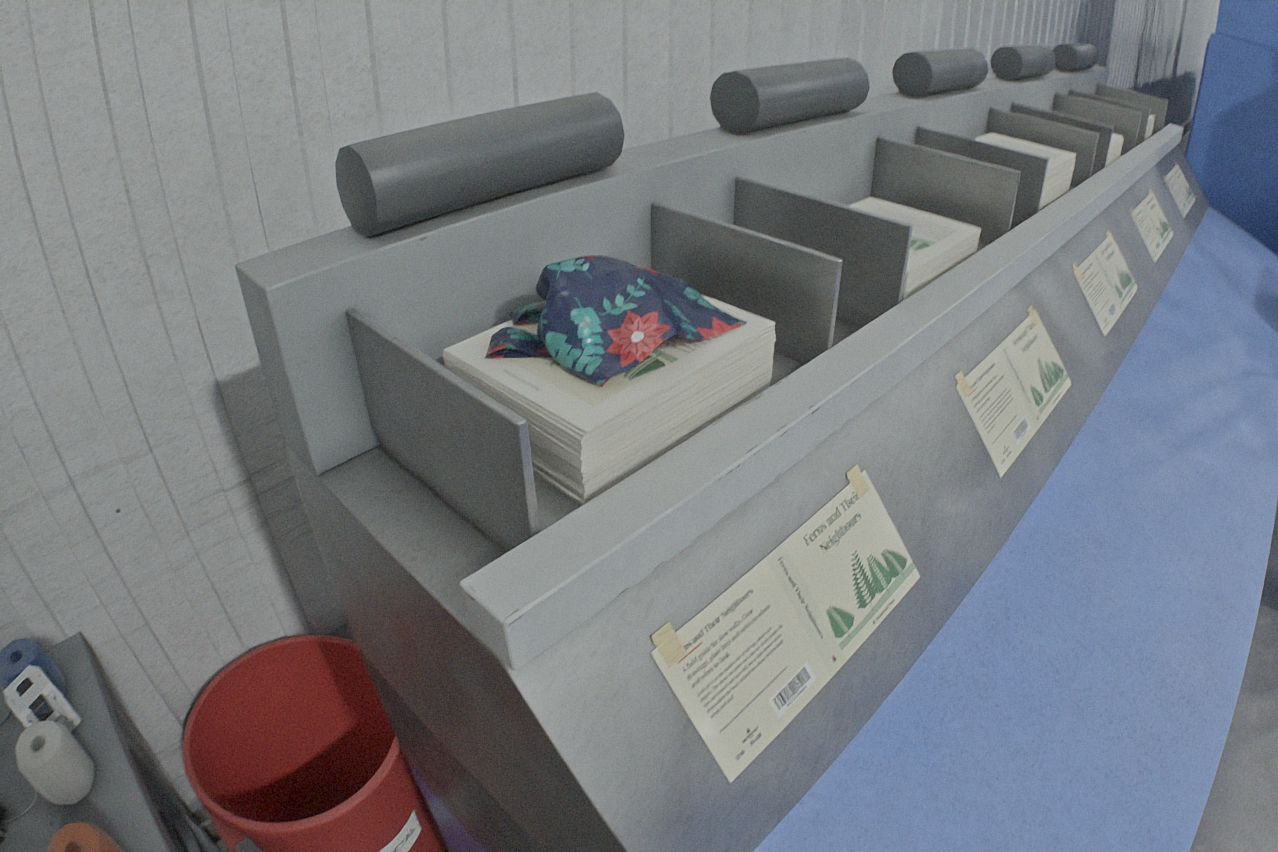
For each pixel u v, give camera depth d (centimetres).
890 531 86.2
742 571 72.9
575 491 69.9
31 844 71.7
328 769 156.6
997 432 105.8
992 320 115.0
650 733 62.2
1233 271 208.4
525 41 139.2
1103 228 161.8
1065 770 75.2
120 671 120.3
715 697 66.7
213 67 98.6
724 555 72.3
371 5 113.5
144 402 110.4
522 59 140.5
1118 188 169.7
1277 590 221.3
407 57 123.6
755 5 183.3
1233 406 144.3
